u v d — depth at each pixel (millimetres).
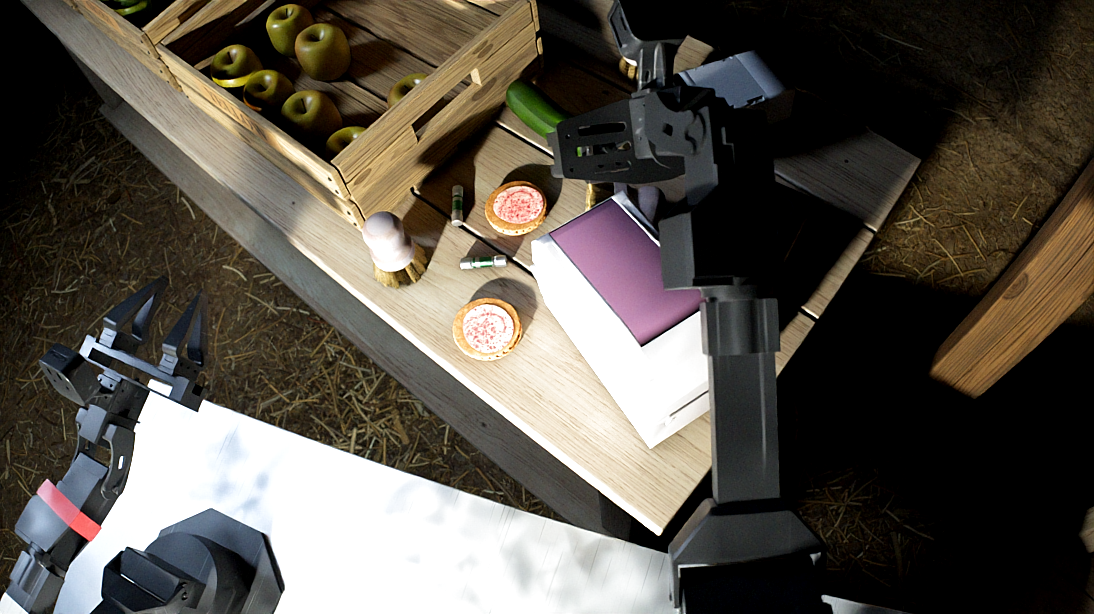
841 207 808
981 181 1622
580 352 757
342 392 1531
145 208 1835
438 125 832
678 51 942
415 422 1485
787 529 426
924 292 1504
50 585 536
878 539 1282
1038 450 1312
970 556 1240
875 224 793
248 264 1709
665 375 586
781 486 1352
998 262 1518
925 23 1886
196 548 779
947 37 1856
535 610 797
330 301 1379
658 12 488
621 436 712
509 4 861
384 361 1309
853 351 1461
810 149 849
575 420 724
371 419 1497
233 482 899
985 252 1533
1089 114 1697
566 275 634
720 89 799
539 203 831
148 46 918
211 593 753
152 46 924
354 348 1576
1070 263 780
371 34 1003
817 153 845
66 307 1716
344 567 838
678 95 464
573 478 1180
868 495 1323
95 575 851
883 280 1528
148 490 903
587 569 813
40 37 2350
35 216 1886
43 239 1838
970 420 1363
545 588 807
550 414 730
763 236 426
